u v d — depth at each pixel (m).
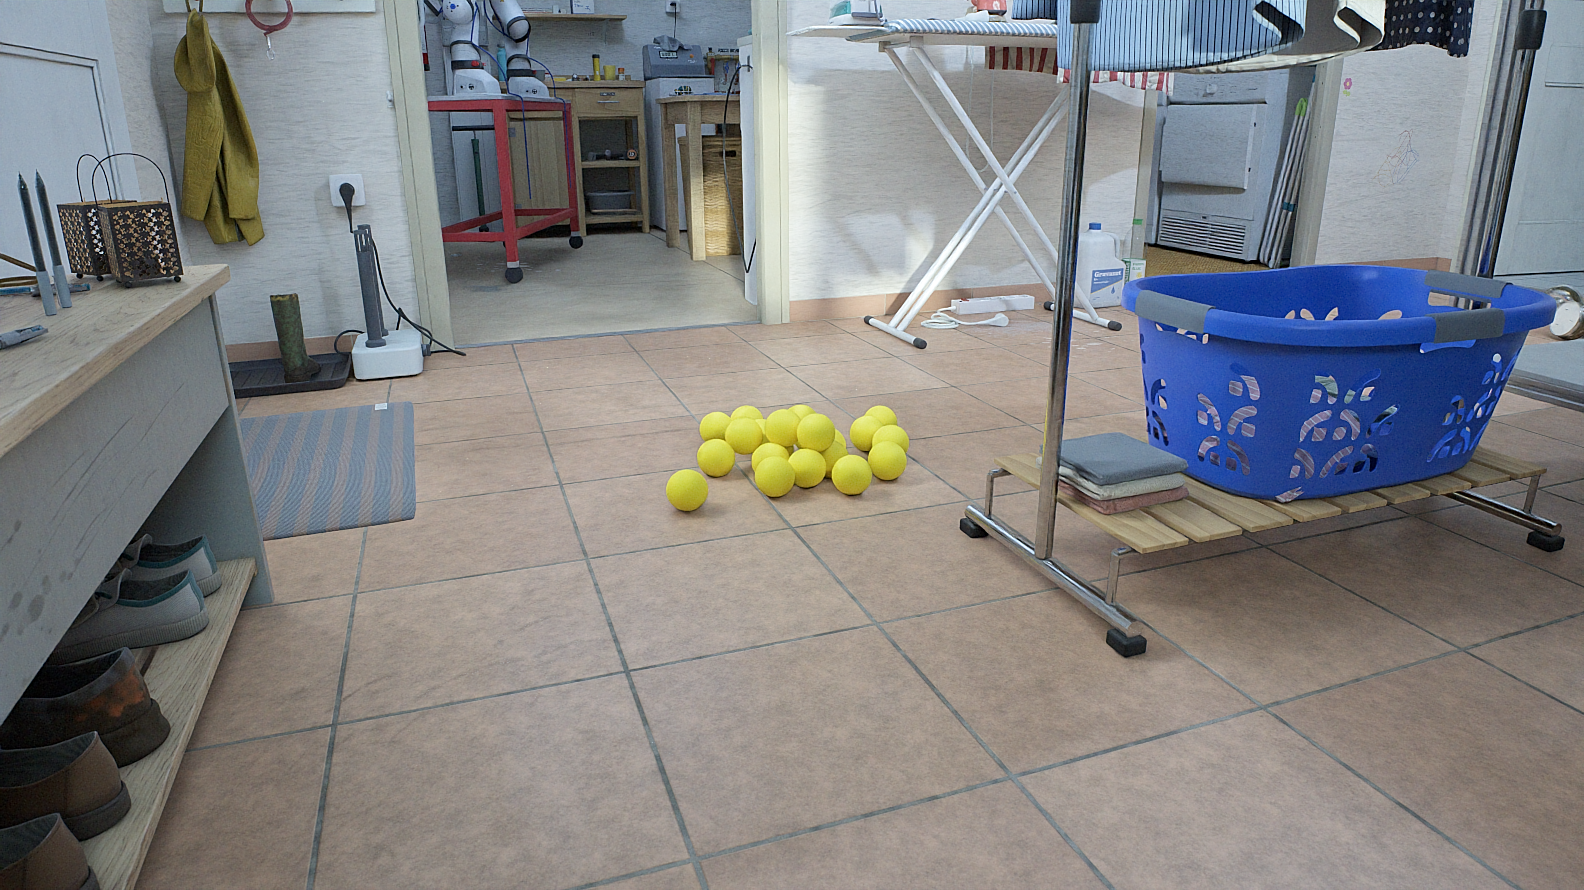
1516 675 1.101
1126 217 3.408
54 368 0.671
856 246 3.091
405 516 1.587
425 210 2.618
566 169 4.786
